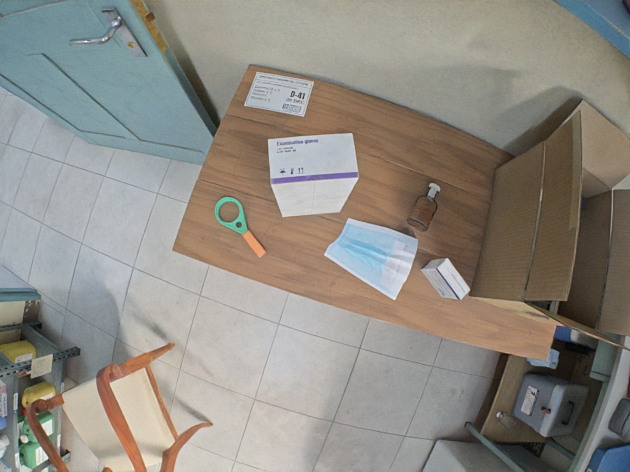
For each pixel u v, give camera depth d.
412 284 0.625
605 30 0.147
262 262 0.629
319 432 1.310
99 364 1.337
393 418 1.317
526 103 0.485
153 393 0.981
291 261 0.630
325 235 0.636
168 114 0.918
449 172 0.654
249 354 1.357
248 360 1.353
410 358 1.355
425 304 0.619
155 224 1.427
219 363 1.350
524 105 0.493
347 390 1.337
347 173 0.409
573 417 0.871
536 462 1.017
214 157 0.656
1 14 0.370
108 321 1.367
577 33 0.275
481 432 1.148
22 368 0.896
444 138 0.665
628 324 0.356
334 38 0.535
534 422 0.960
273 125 0.666
